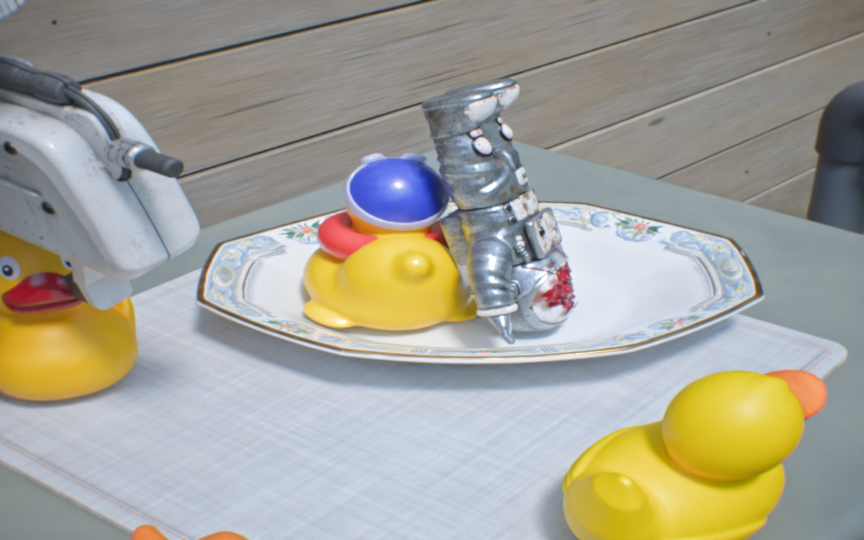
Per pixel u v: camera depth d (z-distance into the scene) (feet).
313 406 1.762
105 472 1.621
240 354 1.897
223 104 3.349
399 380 1.824
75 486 1.593
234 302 1.879
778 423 1.335
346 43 3.571
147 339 1.942
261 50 3.362
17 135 1.325
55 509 1.569
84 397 1.788
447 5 3.799
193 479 1.605
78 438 1.693
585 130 4.607
